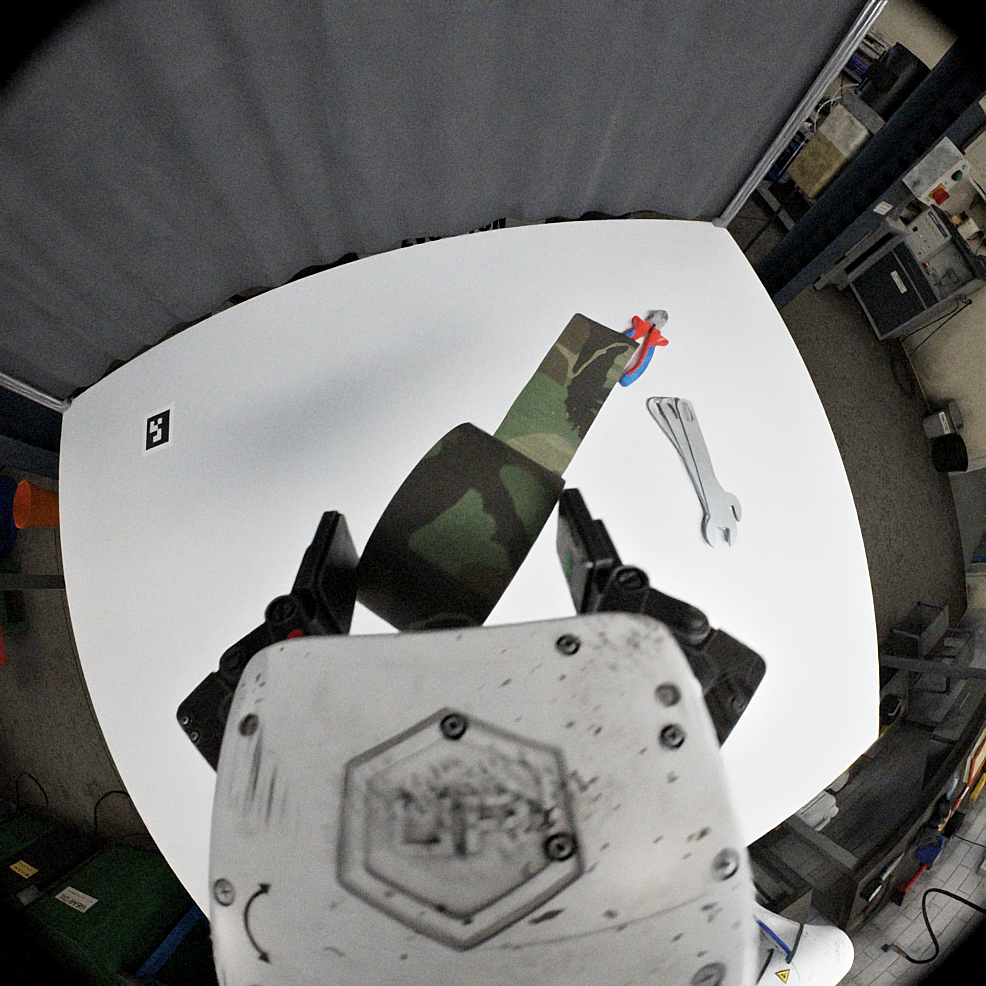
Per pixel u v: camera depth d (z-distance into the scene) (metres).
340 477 0.515
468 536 0.129
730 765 0.478
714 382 0.586
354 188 0.433
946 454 1.562
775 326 0.627
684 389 0.578
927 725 0.989
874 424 1.671
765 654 0.514
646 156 0.484
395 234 0.567
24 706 0.950
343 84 0.261
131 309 0.427
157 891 0.690
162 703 0.426
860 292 1.784
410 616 0.136
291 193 0.402
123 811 0.964
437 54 0.257
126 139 0.181
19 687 0.970
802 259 1.174
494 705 0.062
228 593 0.473
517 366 0.561
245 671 0.067
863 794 0.999
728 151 0.457
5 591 1.071
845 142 0.601
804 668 0.514
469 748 0.056
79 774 0.952
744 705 0.075
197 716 0.073
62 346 0.378
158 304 0.468
